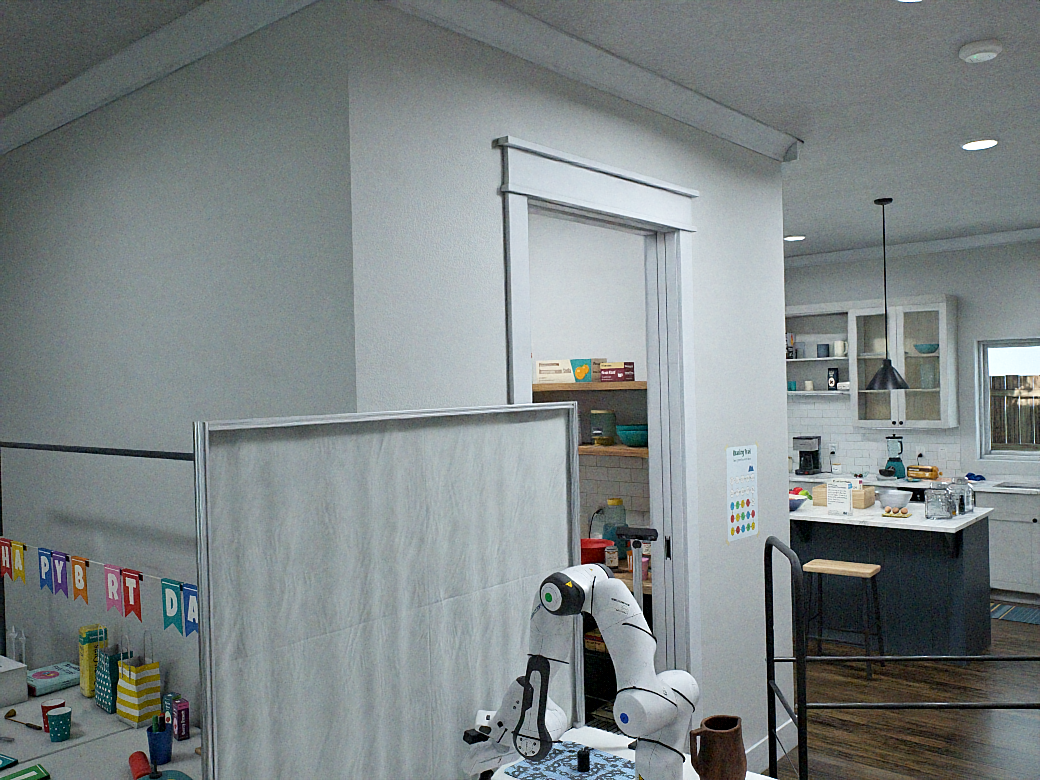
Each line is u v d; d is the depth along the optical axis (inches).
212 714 72.88
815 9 112.92
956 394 306.70
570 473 112.02
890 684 208.85
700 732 92.21
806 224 272.92
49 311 145.28
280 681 78.86
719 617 154.13
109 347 131.73
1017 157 193.98
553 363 192.75
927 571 225.51
